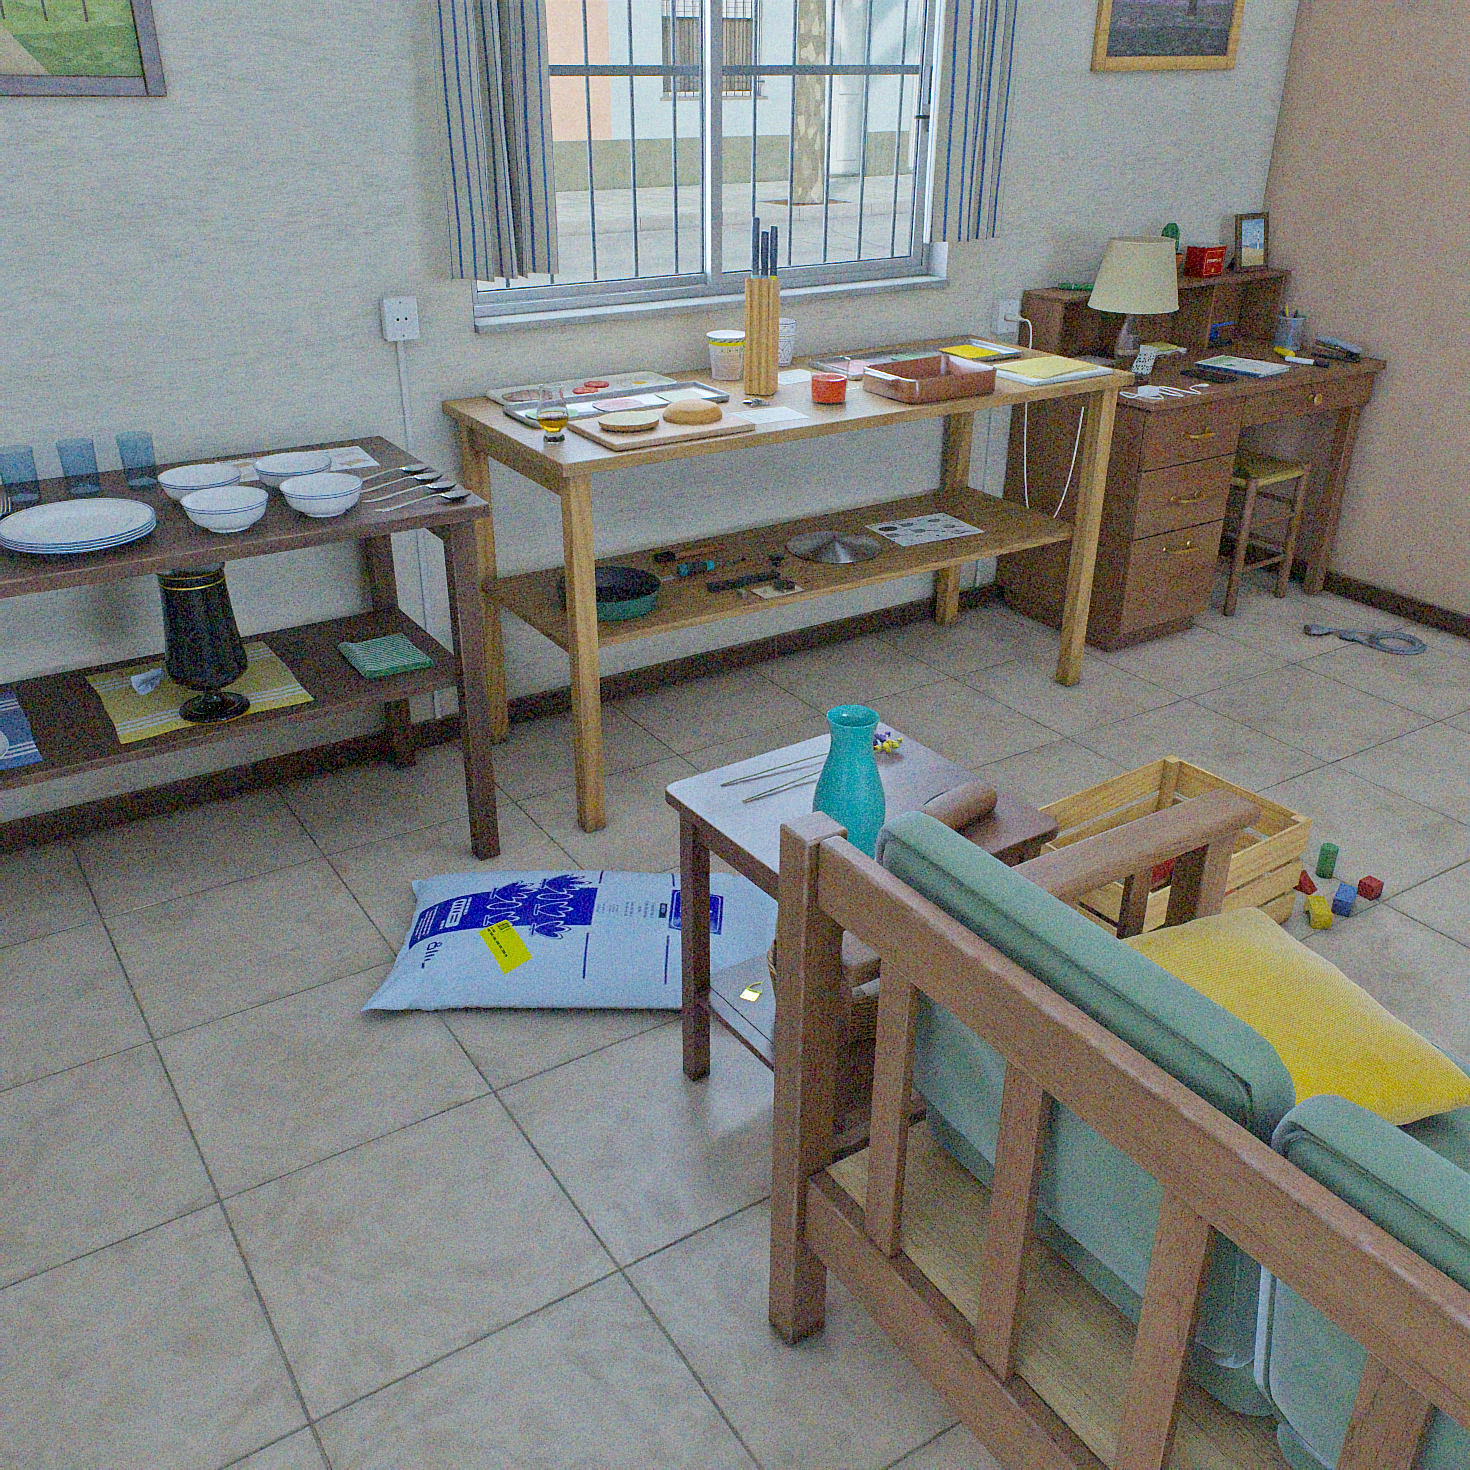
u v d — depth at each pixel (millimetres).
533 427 2943
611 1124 2271
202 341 2841
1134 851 1881
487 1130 2257
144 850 3030
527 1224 2079
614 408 3079
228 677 2610
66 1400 1814
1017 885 1389
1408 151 3987
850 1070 2114
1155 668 3963
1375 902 2885
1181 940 1807
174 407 2859
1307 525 4544
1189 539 4004
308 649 2972
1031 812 2079
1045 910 1351
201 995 2572
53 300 2670
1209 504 3993
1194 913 2043
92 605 2919
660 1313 1936
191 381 2858
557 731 3570
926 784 2156
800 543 3536
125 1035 2469
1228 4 3997
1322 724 3642
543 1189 2142
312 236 2880
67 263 2660
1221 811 1982
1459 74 3825
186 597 2528
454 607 2748
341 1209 2104
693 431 2861
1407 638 4156
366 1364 1861
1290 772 3399
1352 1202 1072
